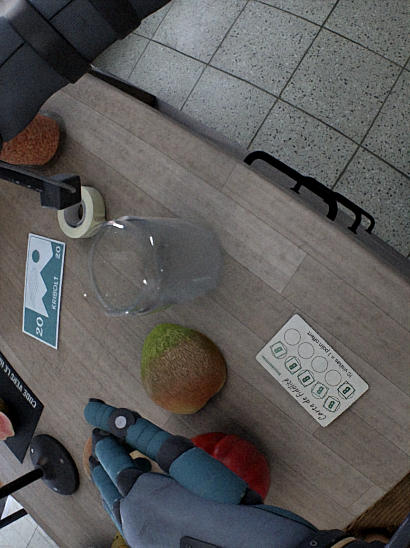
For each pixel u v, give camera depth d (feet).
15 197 1.669
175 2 4.582
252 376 1.231
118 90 1.435
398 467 1.037
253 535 0.518
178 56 4.627
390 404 1.045
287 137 4.137
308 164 4.066
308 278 1.133
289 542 0.504
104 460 0.699
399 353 1.029
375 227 3.817
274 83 4.136
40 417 1.718
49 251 1.577
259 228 1.186
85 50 0.631
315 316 1.131
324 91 3.904
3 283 1.750
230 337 1.254
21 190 1.647
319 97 3.936
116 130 1.390
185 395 1.188
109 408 0.745
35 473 1.585
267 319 1.197
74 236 1.424
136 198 1.370
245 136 4.344
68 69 0.638
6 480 1.968
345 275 1.085
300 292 1.146
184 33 4.564
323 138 3.968
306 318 1.144
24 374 1.737
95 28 0.599
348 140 3.853
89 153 1.453
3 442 1.913
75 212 1.477
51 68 0.617
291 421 1.184
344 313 1.093
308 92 3.982
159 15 4.703
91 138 1.445
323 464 1.144
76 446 1.625
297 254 1.142
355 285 1.074
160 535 0.568
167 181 1.311
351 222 2.873
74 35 0.587
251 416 1.242
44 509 1.827
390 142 3.661
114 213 1.417
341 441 1.116
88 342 1.523
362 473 1.089
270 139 4.222
